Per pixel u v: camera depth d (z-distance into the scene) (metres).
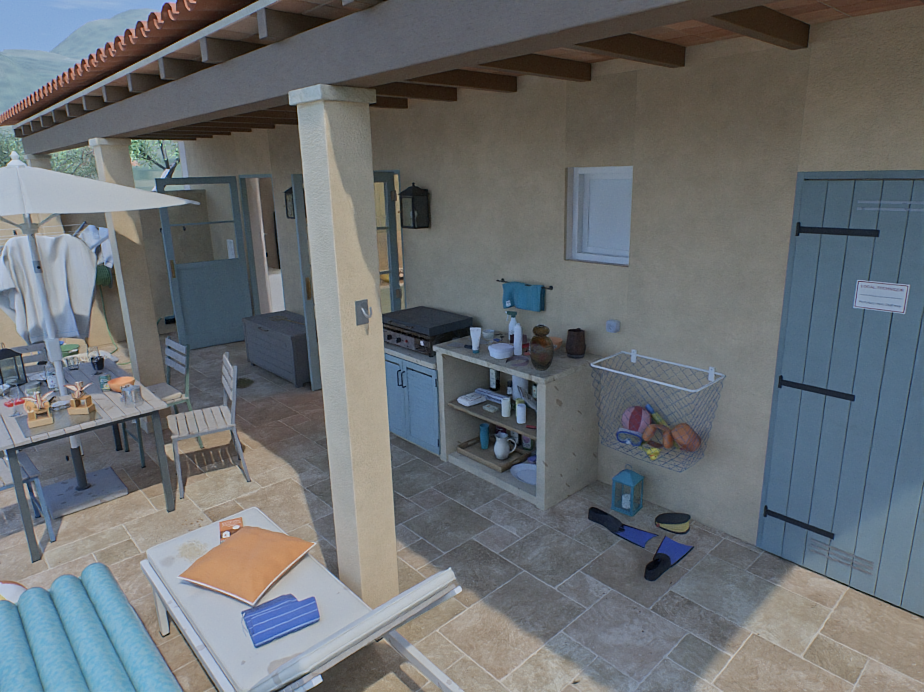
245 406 5.635
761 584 3.075
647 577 3.121
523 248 4.249
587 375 3.848
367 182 2.332
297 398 5.806
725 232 3.179
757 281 3.105
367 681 2.545
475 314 4.754
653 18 1.300
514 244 4.305
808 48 2.742
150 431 5.087
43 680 2.039
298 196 5.512
